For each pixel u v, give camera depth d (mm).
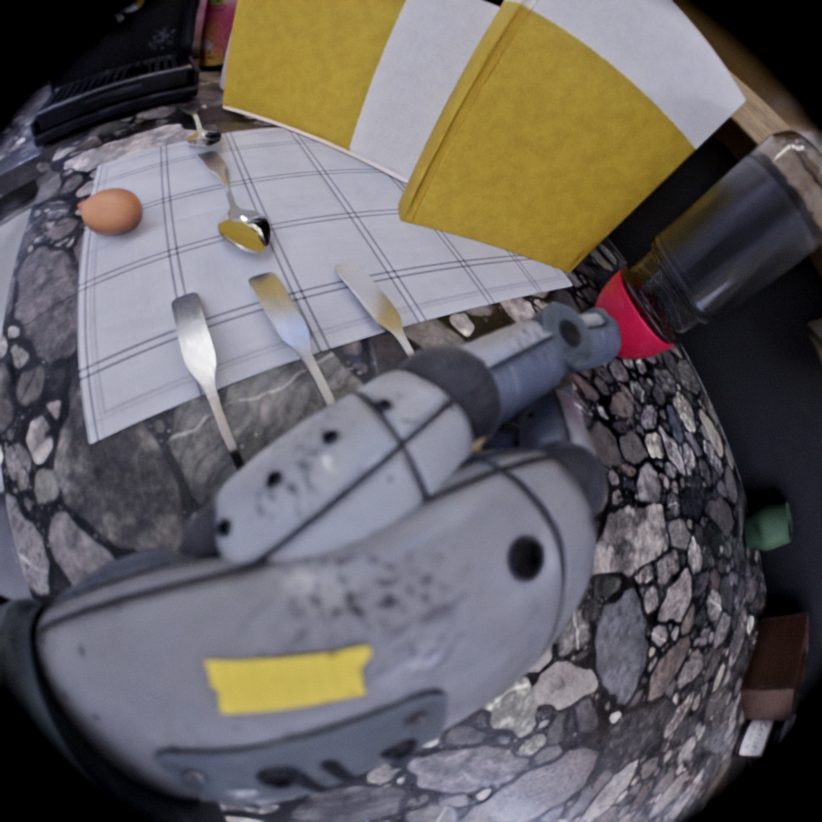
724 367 313
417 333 189
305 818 68
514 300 235
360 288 175
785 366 234
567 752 119
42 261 111
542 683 135
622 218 216
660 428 257
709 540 239
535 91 125
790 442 245
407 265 207
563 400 80
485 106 138
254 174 195
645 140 142
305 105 205
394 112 193
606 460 211
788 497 253
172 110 200
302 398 151
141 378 123
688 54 69
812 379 202
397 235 216
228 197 166
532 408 80
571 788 106
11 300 95
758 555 296
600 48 89
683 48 67
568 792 104
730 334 292
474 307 214
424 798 89
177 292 143
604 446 215
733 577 244
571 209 212
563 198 203
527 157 172
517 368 62
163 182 164
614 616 167
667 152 146
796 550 238
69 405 103
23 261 103
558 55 100
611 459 213
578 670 144
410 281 202
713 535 246
